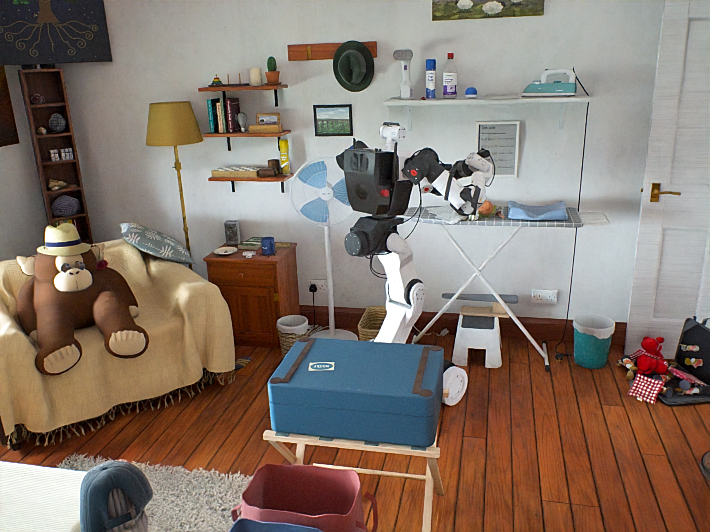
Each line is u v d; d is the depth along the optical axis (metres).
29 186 4.076
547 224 3.284
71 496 1.966
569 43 3.379
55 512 1.898
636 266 3.503
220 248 3.959
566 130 3.523
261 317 3.896
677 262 3.454
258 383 3.540
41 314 3.050
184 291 3.276
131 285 3.668
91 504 1.434
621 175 3.535
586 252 3.716
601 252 3.696
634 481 2.629
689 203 3.329
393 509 2.520
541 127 3.548
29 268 3.195
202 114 3.973
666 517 2.424
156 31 3.866
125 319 3.023
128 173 4.225
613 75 3.381
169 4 3.795
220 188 4.110
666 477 2.647
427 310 4.061
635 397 3.258
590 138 3.509
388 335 3.180
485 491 2.605
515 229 3.547
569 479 2.657
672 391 3.224
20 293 3.194
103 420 3.112
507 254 3.826
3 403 2.789
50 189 4.019
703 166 3.269
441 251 3.913
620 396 3.284
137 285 3.675
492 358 3.606
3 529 1.836
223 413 3.254
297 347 2.397
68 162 3.982
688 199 3.324
